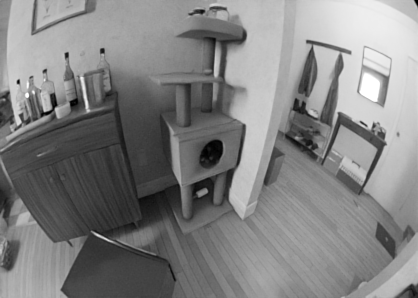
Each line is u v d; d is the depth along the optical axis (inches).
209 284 30.61
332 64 60.08
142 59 32.96
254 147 36.79
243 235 42.47
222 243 40.33
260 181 41.39
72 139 19.89
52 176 19.36
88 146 22.26
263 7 22.55
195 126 33.73
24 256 17.32
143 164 45.62
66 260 26.22
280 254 36.40
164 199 52.58
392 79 26.72
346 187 58.20
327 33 54.85
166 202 51.56
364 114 49.67
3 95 28.67
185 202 40.99
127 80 33.46
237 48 33.31
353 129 52.56
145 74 35.27
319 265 30.87
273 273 32.00
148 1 25.77
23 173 14.37
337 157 65.12
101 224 30.59
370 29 28.05
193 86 44.13
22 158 13.61
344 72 54.66
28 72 15.34
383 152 40.83
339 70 55.35
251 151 38.09
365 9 24.15
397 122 29.51
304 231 41.80
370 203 46.19
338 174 63.53
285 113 102.96
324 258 32.24
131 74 33.31
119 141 25.51
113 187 28.63
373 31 26.81
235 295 28.17
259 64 29.01
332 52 57.16
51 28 14.96
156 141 46.15
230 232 43.37
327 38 56.32
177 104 30.84
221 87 43.48
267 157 37.28
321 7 49.61
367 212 42.26
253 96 33.22
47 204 20.00
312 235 40.01
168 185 56.47
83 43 22.63
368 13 23.78
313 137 85.72
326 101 66.30
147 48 32.20
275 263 34.33
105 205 29.22
